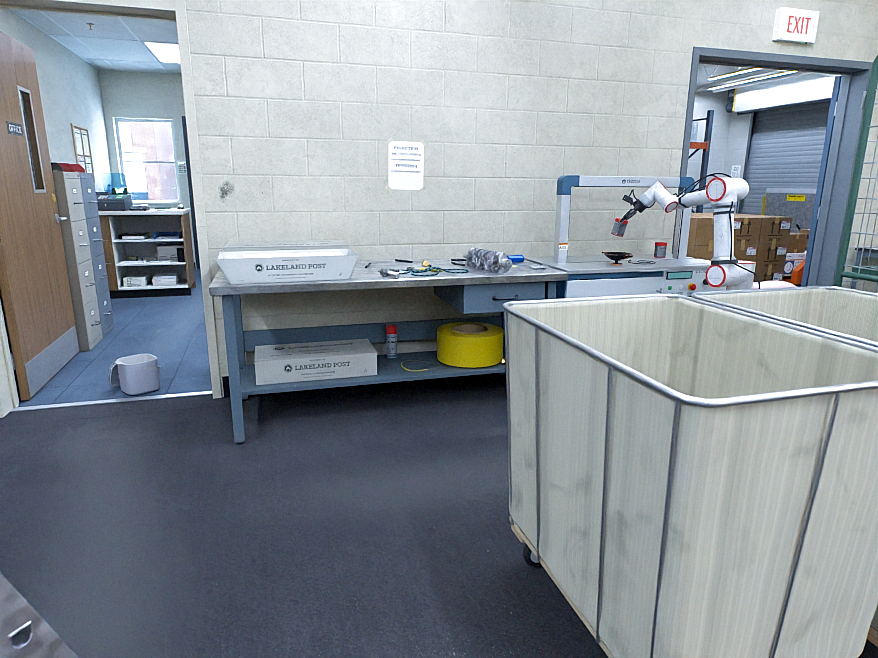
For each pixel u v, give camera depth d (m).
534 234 3.838
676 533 1.099
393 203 3.523
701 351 1.864
